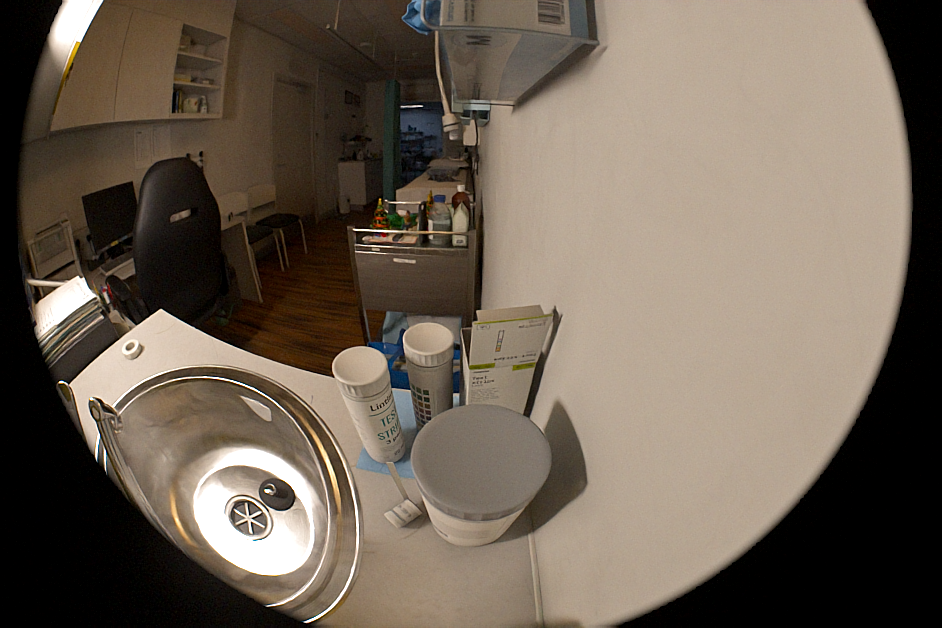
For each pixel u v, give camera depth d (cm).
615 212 11.6
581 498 8.2
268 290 197.1
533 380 22.8
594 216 13.9
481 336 17.2
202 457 15.7
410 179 889.0
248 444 23.5
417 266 100.5
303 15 209.0
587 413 11.2
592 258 13.9
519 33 11.3
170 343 25.5
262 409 25.2
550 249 21.7
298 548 9.3
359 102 538.8
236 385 24.8
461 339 23.3
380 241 103.2
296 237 330.3
